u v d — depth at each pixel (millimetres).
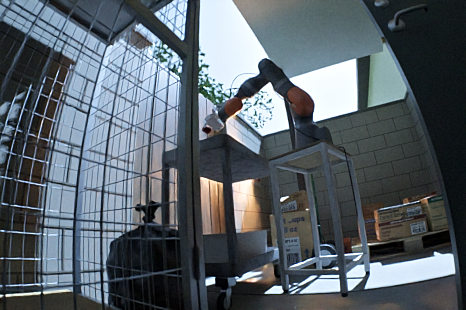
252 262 1054
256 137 3380
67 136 929
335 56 3160
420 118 588
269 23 2564
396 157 2608
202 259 521
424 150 2390
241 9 2343
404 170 2519
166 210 1195
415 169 2448
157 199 1460
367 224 1874
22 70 744
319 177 3062
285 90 1490
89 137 987
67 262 789
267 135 3606
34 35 796
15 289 185
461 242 431
